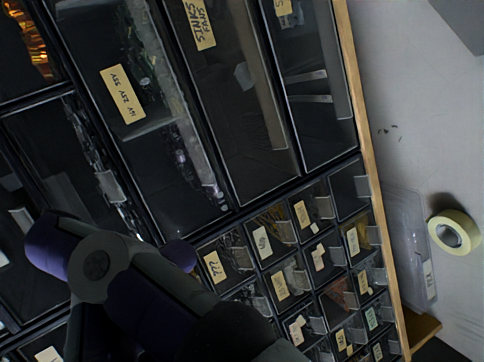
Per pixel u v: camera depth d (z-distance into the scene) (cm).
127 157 42.0
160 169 44.2
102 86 39.0
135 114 27.3
